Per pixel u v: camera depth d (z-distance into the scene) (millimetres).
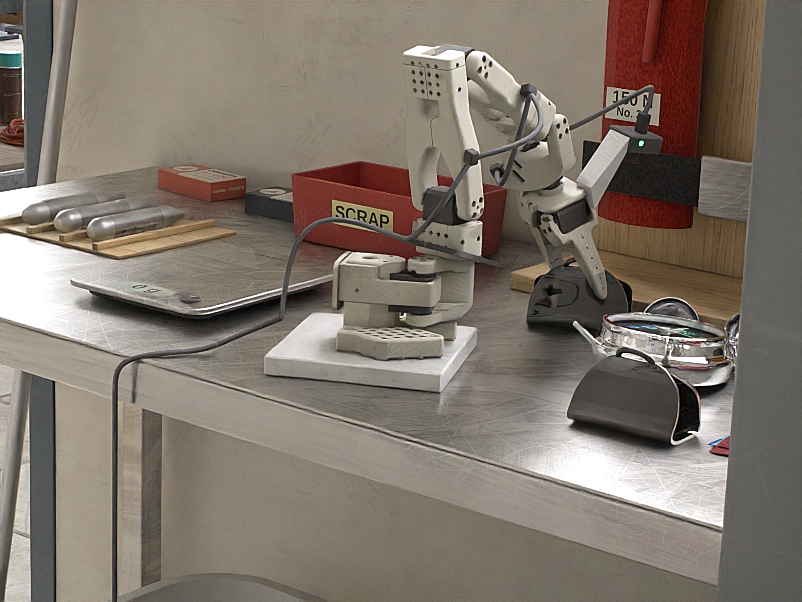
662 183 1930
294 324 1828
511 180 1822
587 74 2099
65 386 2707
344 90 2310
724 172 1878
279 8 2351
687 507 1405
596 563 2200
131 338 1764
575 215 1805
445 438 1531
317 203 2120
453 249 1688
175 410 1693
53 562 2781
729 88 1951
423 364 1659
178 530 2615
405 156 2270
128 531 2570
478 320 1865
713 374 1663
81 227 2126
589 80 2098
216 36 2422
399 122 2267
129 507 2561
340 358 1667
